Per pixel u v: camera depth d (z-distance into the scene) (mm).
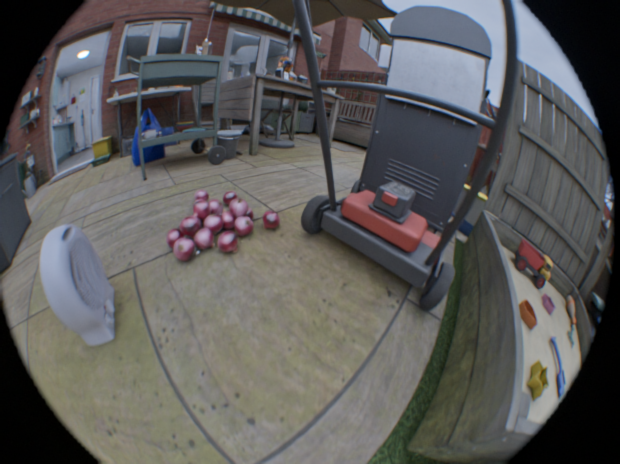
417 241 436
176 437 127
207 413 195
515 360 96
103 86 1004
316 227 714
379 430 194
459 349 289
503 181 569
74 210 546
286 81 1401
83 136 2244
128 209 664
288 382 285
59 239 141
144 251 488
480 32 216
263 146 2065
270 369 303
